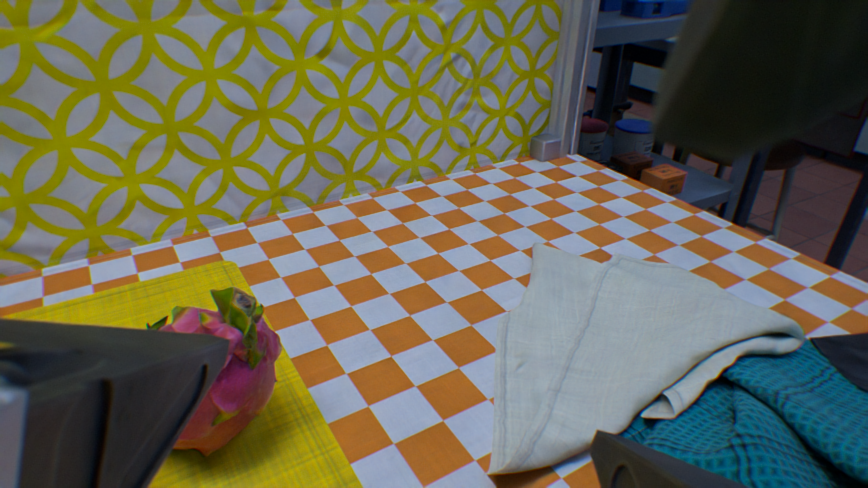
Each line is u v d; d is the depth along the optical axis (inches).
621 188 25.84
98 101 18.13
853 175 99.88
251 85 20.39
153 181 20.09
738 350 14.14
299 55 20.81
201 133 20.22
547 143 28.03
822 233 81.42
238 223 22.47
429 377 15.11
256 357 11.11
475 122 26.47
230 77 19.89
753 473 10.71
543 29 26.15
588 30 26.16
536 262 18.80
